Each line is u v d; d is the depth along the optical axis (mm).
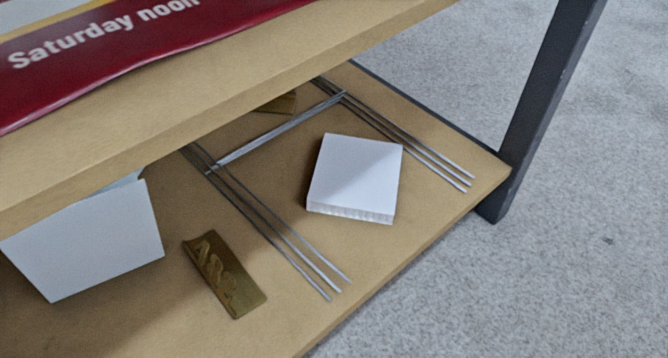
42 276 508
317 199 657
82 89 293
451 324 710
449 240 807
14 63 306
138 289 581
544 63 626
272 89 322
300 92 835
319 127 780
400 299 733
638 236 830
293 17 361
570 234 827
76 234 479
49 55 312
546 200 874
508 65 1139
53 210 257
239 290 583
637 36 1248
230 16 356
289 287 592
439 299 736
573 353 690
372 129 782
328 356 671
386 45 1170
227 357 533
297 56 330
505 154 740
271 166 720
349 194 666
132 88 300
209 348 539
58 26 335
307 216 663
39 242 459
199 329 552
